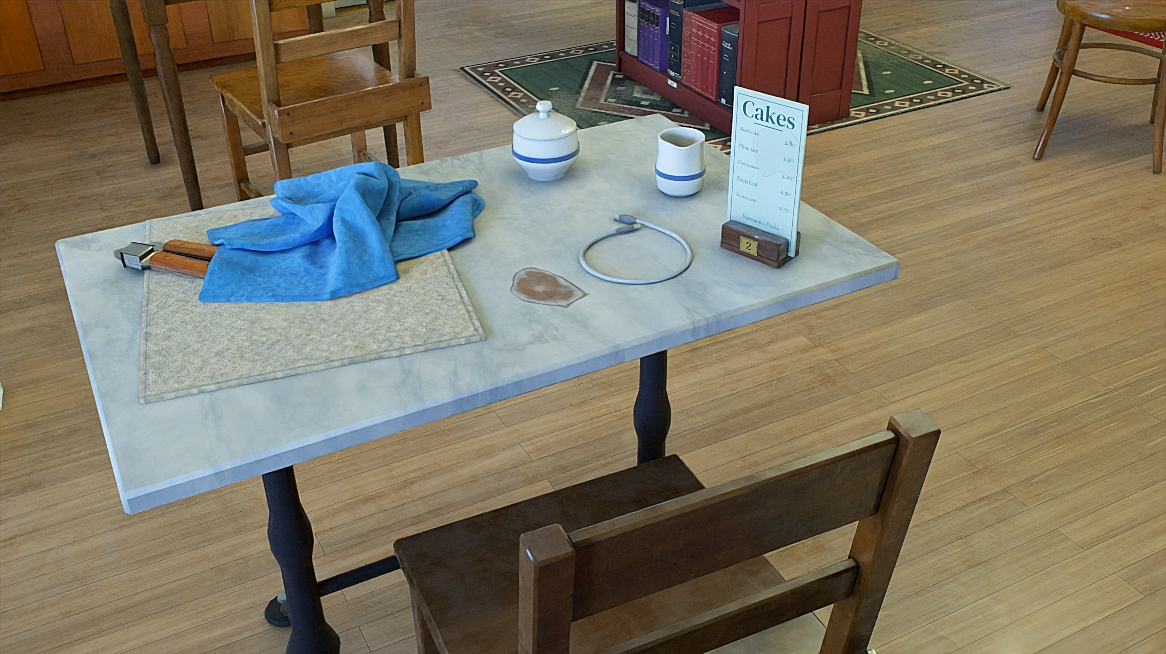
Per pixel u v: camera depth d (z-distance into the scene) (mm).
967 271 2853
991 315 2669
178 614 1885
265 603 1904
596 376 2473
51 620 1878
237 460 1088
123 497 1048
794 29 3479
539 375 1215
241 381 1195
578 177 1643
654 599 1274
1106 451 2222
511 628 1240
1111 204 3173
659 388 1714
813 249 1441
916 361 2505
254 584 1942
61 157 3576
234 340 1265
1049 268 2861
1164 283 2787
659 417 1731
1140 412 2330
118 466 1081
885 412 2343
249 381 1197
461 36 4603
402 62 2666
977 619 1849
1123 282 2794
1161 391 2393
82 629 1859
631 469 1474
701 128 3693
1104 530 2027
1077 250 2941
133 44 3322
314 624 1602
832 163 3446
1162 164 3404
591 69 4213
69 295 1374
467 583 1300
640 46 3995
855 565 1058
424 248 1442
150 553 2012
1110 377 2441
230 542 2034
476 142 3632
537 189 1610
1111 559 1964
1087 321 2639
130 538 2047
